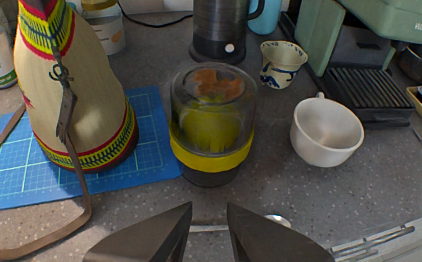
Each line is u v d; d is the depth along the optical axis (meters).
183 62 0.473
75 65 0.171
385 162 0.331
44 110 0.198
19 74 0.193
